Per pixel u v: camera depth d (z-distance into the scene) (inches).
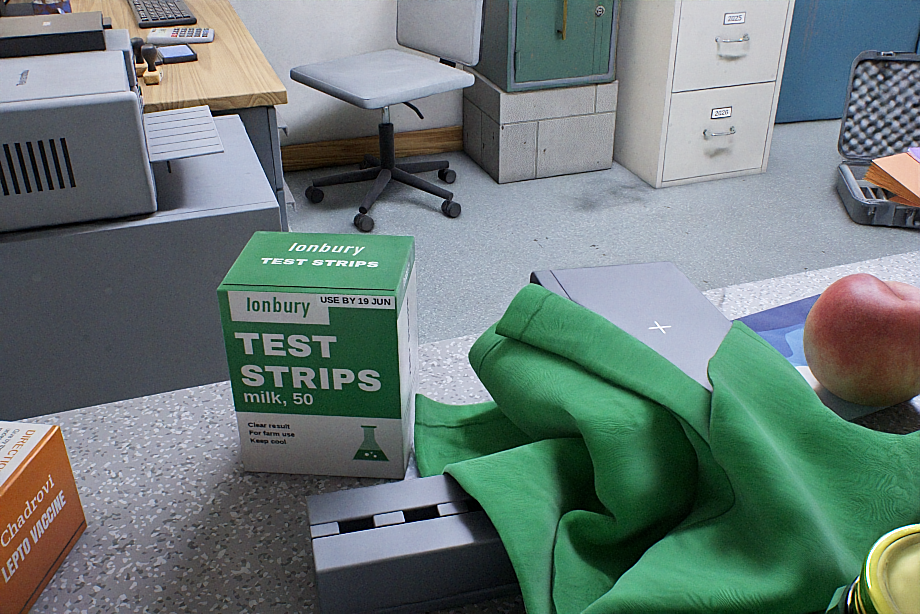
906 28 149.38
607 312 20.89
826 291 21.41
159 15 88.95
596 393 17.74
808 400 17.80
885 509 15.91
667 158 126.20
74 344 52.16
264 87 69.64
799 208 121.67
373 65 117.69
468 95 135.36
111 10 95.05
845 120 125.11
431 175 132.80
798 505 14.84
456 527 16.09
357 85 108.77
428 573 15.80
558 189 127.88
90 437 20.81
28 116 46.46
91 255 50.09
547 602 15.24
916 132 124.45
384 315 17.47
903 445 16.87
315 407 18.69
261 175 56.68
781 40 123.51
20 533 15.92
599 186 128.80
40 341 51.39
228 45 81.46
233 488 19.25
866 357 20.07
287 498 18.97
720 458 16.11
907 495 16.10
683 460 17.28
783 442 17.18
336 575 15.32
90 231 49.50
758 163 132.02
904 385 20.19
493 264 107.50
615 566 16.54
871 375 20.16
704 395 17.37
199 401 22.03
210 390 22.44
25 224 48.90
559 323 19.43
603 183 129.79
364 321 17.57
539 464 17.11
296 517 18.47
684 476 17.36
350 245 19.20
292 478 19.53
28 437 16.67
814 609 14.43
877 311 20.10
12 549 15.71
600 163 133.62
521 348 19.77
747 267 106.55
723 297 26.48
